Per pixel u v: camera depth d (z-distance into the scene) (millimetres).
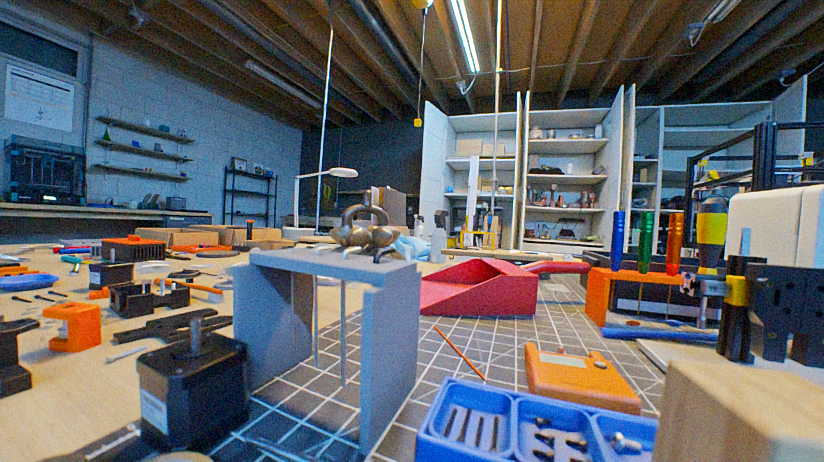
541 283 610
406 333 170
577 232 3366
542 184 3514
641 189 2940
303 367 208
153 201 2698
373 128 4454
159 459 98
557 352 239
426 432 131
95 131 2339
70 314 190
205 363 124
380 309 134
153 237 821
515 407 150
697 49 2256
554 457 125
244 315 166
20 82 1886
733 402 60
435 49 2776
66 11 1961
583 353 257
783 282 174
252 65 2691
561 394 166
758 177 797
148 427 118
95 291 323
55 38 2091
